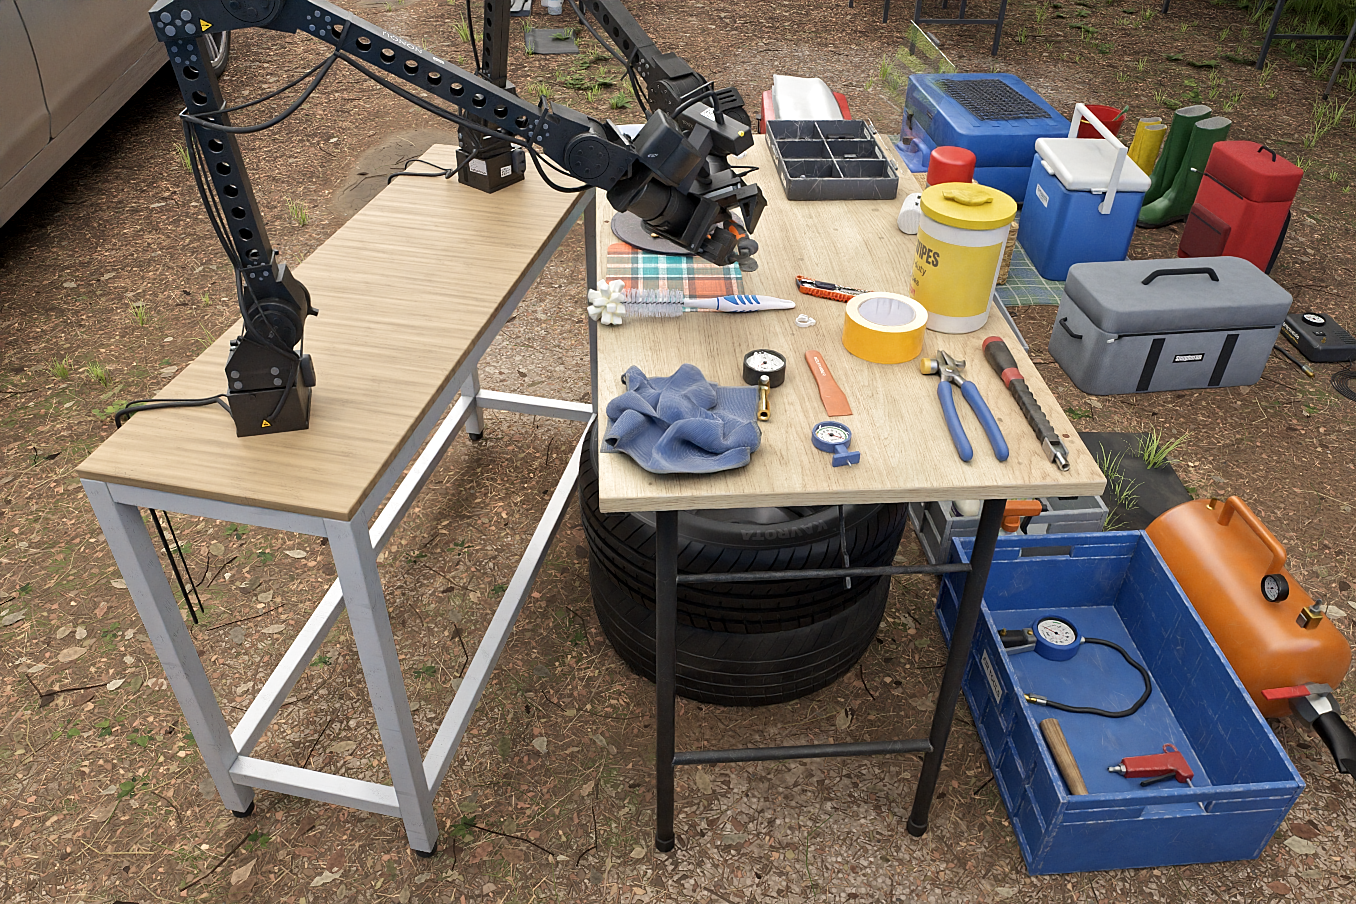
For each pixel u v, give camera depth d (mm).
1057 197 3225
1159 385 2827
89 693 1927
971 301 1425
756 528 1714
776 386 1337
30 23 3132
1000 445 1217
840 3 6177
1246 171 3151
